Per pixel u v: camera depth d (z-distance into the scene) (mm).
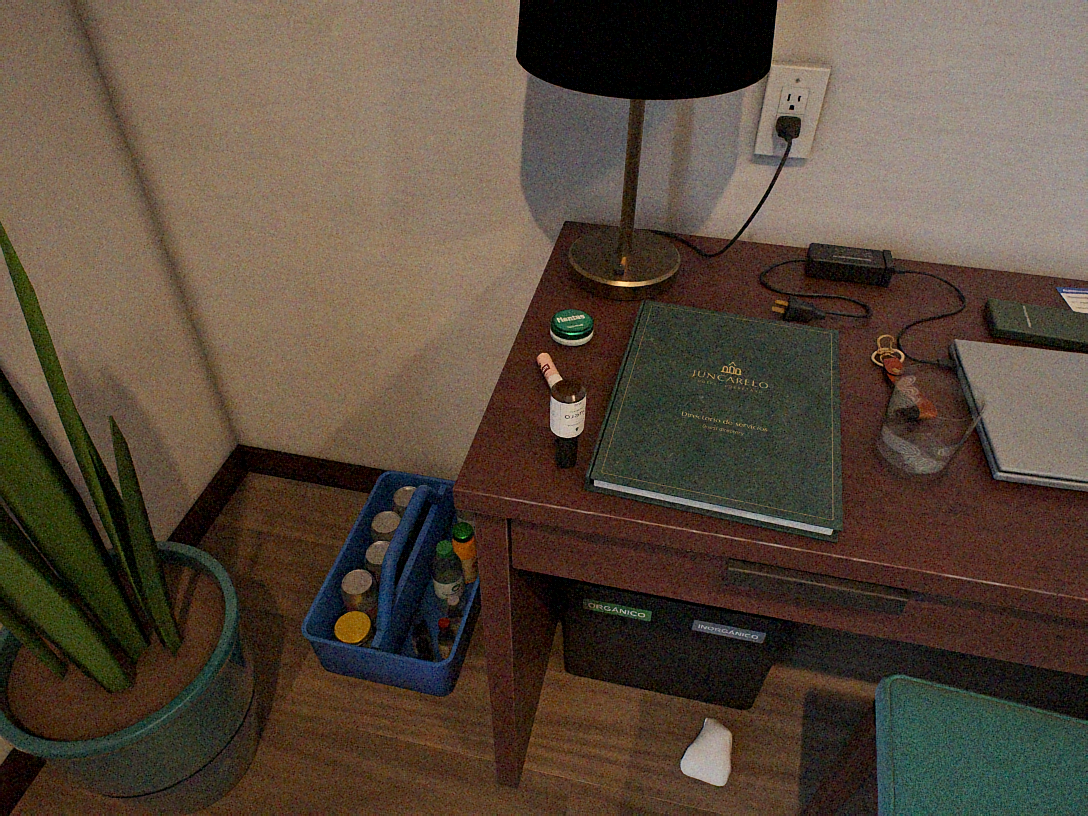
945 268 1030
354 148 1161
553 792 1231
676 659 1265
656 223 1132
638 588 808
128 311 1310
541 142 1088
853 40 915
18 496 803
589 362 872
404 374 1456
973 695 876
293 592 1515
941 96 933
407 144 1137
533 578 1032
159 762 1010
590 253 1002
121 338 1303
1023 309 930
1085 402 794
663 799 1224
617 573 799
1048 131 932
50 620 875
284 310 1415
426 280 1296
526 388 837
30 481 819
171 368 1447
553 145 1087
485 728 1310
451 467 1605
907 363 874
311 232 1283
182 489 1538
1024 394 803
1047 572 656
